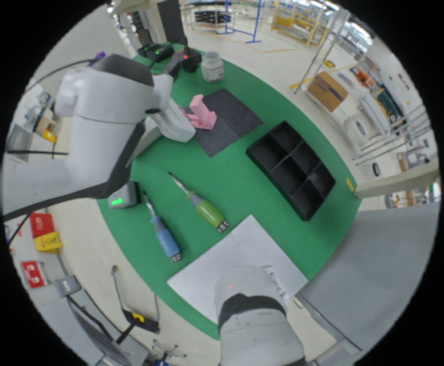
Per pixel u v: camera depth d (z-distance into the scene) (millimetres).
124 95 79
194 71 382
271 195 315
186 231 302
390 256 107
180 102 360
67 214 1025
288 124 316
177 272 286
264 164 323
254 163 327
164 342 783
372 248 193
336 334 82
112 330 637
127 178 156
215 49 1445
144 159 331
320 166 314
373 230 230
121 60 57
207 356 745
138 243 296
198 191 317
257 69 1332
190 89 370
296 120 351
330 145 340
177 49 437
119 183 139
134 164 329
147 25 291
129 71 67
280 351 53
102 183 114
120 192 258
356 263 218
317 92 1011
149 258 290
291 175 319
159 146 336
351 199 311
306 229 301
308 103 1242
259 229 290
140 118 121
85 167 91
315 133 345
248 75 384
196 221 306
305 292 302
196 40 1552
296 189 297
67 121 1321
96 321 224
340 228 298
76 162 84
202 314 264
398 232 115
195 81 377
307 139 340
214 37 1575
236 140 336
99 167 102
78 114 61
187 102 360
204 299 262
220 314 158
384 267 108
